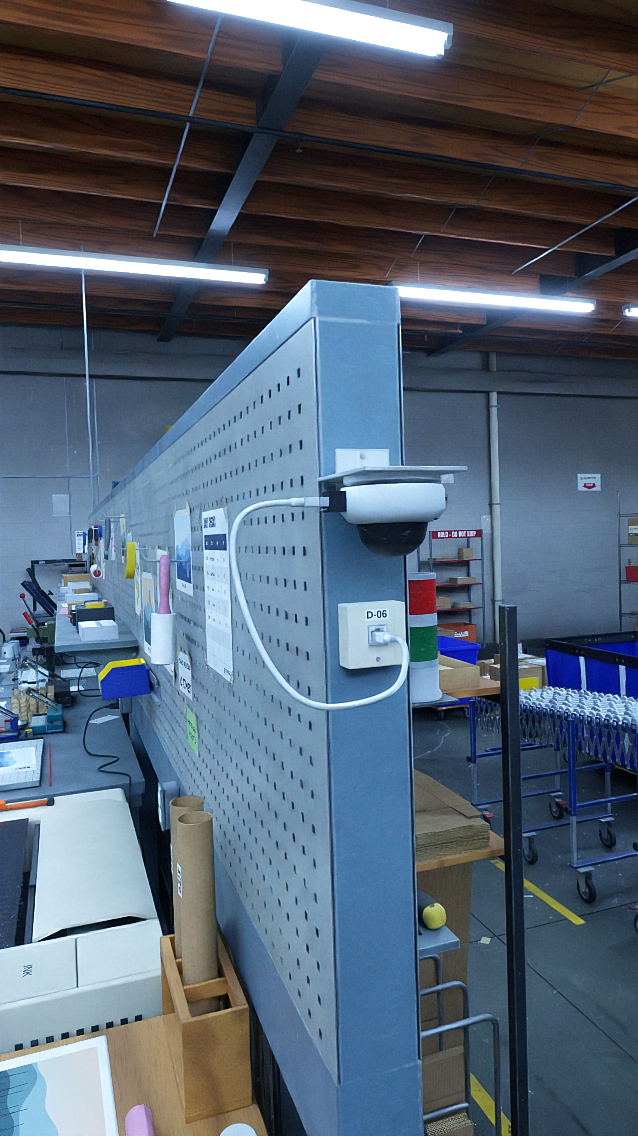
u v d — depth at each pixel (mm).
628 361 12364
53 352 9173
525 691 4384
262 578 967
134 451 9710
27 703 3682
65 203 6209
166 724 1978
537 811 4567
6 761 2805
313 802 803
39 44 4384
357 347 757
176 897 1245
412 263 7964
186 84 4724
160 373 9614
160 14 4069
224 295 8516
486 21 4060
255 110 4877
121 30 4002
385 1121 787
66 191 6209
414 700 883
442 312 9461
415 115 5255
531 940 3133
